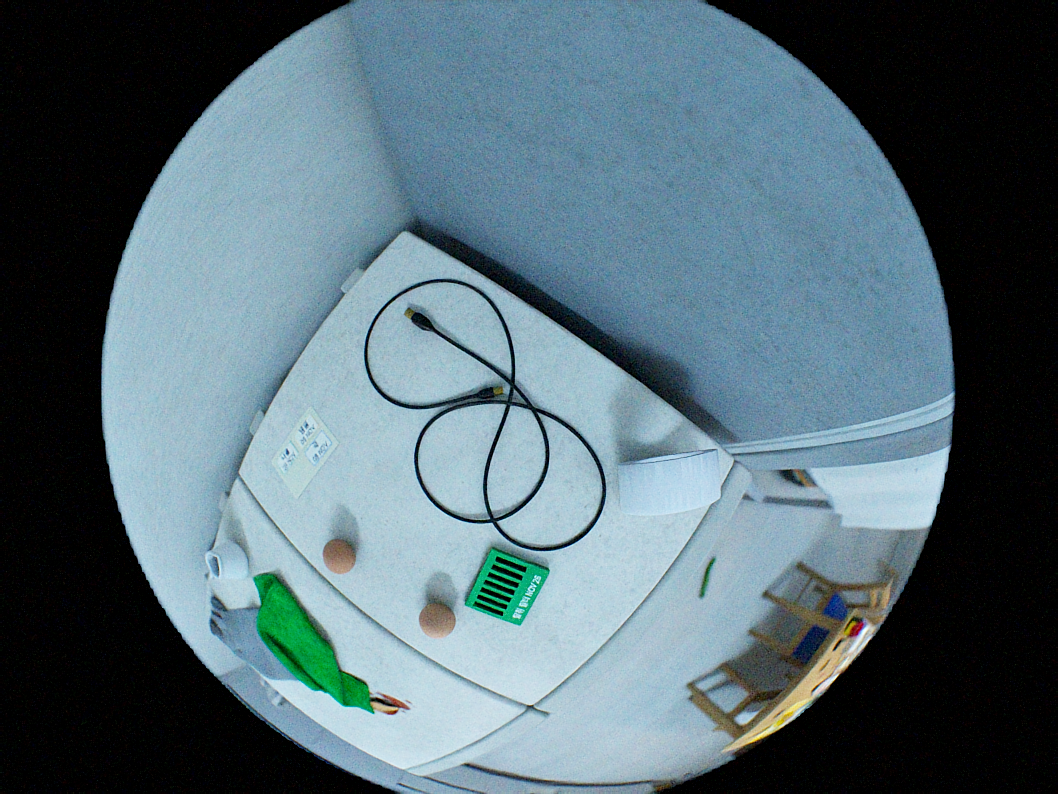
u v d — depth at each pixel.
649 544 0.359
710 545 0.358
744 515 1.267
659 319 0.342
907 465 0.256
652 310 0.337
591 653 0.328
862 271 0.111
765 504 1.053
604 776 0.831
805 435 0.302
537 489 0.367
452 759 0.259
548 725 1.020
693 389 0.417
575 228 0.299
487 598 0.339
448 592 0.343
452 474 0.372
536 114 0.189
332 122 0.251
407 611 0.335
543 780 0.837
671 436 0.385
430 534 0.357
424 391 0.389
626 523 0.364
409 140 0.294
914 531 0.864
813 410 0.253
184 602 0.256
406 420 0.382
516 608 0.332
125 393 0.133
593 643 0.331
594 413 0.388
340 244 0.436
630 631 0.335
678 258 0.245
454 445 0.378
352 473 0.368
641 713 1.028
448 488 0.369
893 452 0.164
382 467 0.371
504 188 0.303
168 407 0.238
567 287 0.414
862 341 0.146
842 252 0.117
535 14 0.092
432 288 0.414
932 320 0.059
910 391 0.114
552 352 0.401
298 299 0.425
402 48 0.148
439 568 0.349
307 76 0.154
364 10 0.077
